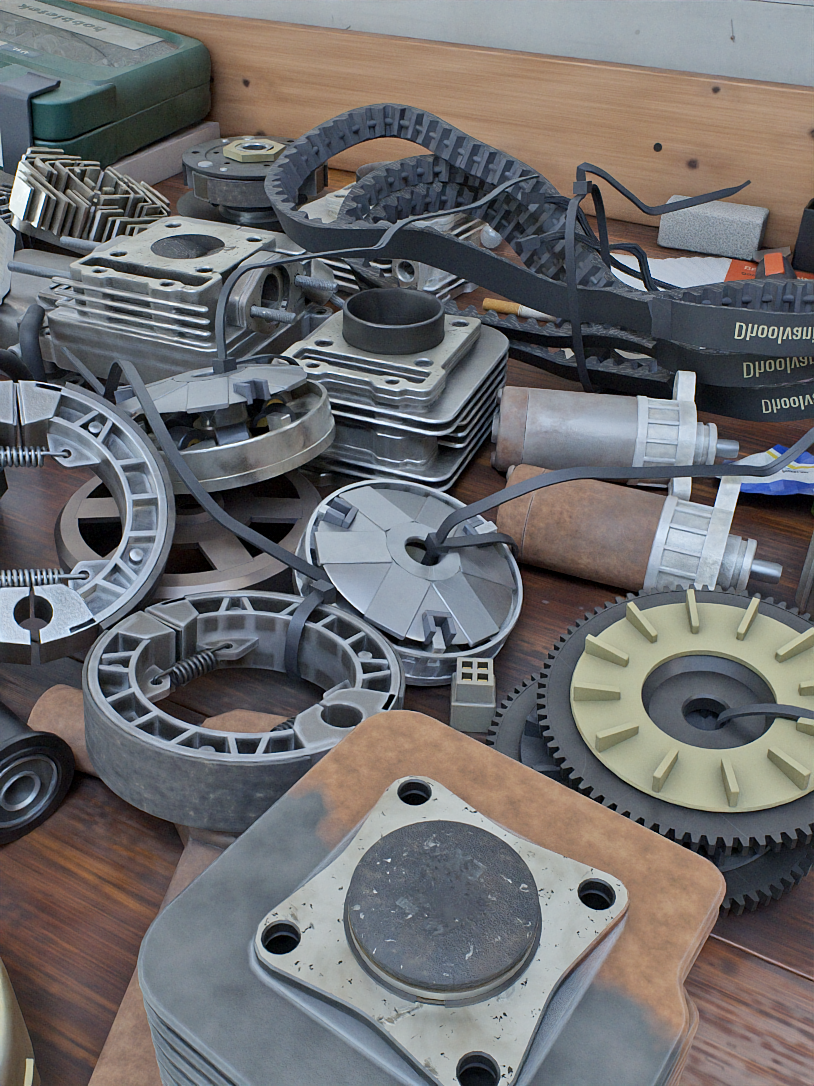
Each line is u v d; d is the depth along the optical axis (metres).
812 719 0.331
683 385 0.510
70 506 0.439
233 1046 0.201
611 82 0.803
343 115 0.637
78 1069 0.277
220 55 0.954
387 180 0.631
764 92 0.756
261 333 0.542
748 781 0.320
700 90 0.776
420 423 0.479
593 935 0.217
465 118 0.873
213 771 0.292
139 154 0.885
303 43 0.909
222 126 0.992
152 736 0.299
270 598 0.379
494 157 0.624
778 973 0.304
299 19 0.921
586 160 0.843
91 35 0.914
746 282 0.585
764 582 0.459
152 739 0.297
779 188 0.784
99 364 0.538
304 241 0.550
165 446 0.364
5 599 0.352
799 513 0.504
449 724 0.380
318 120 0.940
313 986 0.206
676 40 0.785
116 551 0.372
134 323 0.527
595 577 0.441
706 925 0.226
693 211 0.783
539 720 0.352
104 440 0.390
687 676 0.365
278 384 0.428
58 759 0.334
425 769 0.259
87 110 0.798
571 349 0.614
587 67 0.806
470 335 0.518
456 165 0.637
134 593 0.367
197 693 0.394
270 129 0.969
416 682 0.392
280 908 0.220
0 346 0.592
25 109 0.765
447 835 0.227
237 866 0.235
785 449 0.524
